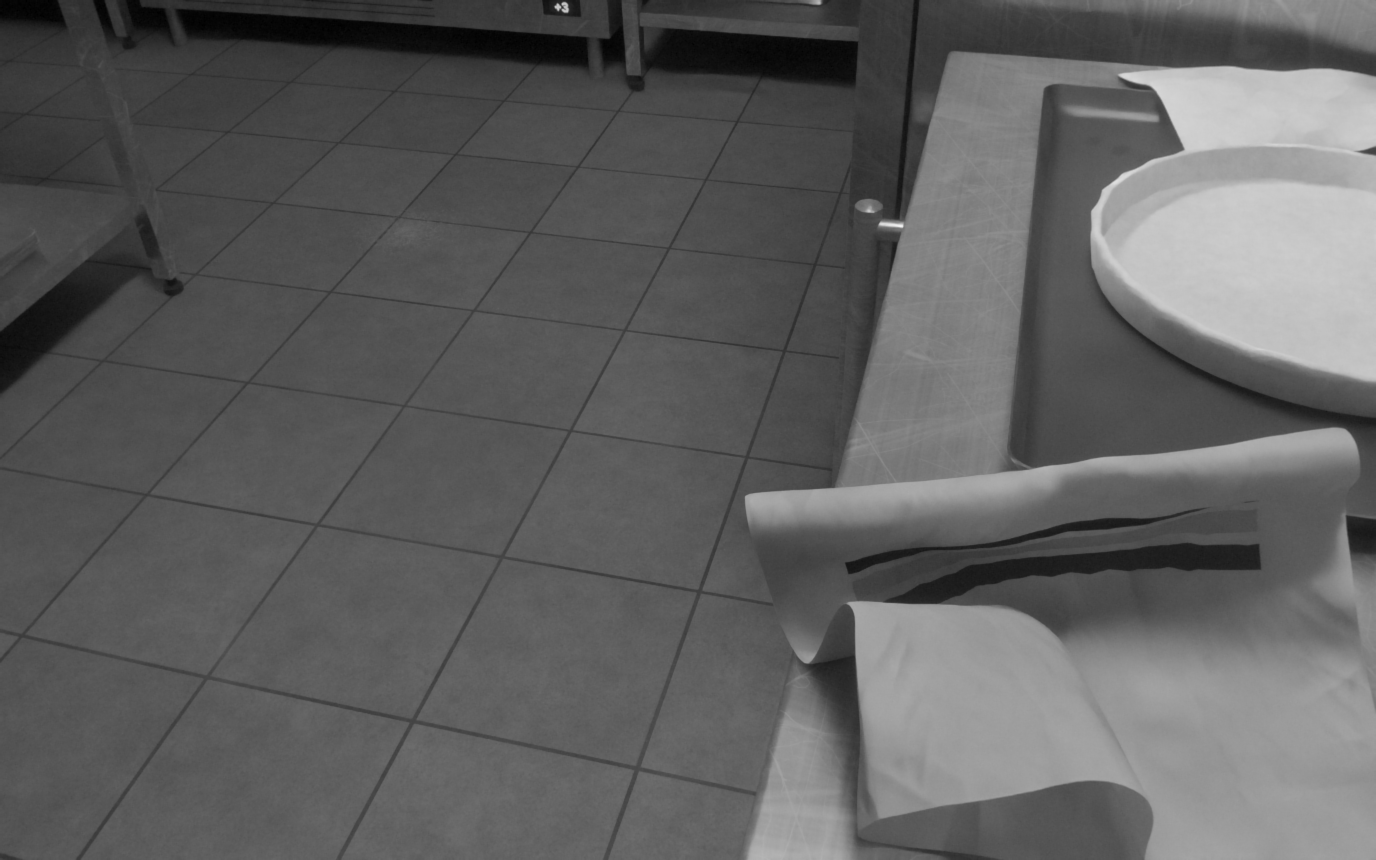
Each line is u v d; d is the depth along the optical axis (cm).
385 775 147.3
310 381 211.1
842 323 114.7
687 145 278.9
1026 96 82.7
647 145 279.5
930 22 94.7
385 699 156.4
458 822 141.9
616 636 163.4
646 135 283.6
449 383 209.5
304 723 153.8
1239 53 90.0
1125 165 74.1
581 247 244.3
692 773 146.2
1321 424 54.3
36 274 203.8
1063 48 93.2
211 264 243.2
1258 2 87.4
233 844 140.4
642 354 214.6
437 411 203.4
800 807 40.0
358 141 285.4
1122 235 66.3
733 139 280.6
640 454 193.1
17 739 152.8
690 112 292.7
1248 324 59.5
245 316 227.9
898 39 96.4
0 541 181.6
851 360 102.2
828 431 196.2
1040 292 62.9
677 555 175.1
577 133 285.4
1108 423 54.8
